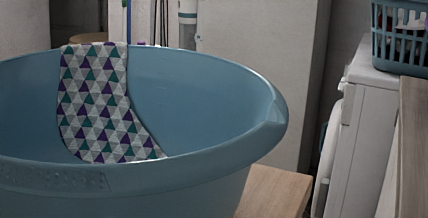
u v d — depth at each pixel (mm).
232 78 476
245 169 357
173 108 529
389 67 1075
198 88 509
